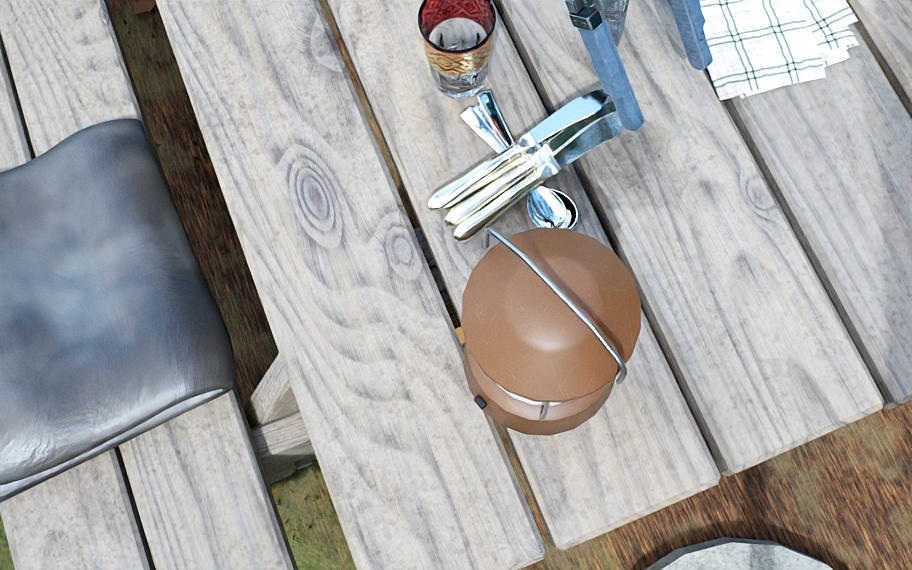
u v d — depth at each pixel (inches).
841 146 32.17
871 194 31.61
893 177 31.78
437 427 29.57
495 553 28.38
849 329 30.88
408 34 33.85
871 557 55.67
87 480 41.39
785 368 29.87
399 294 30.92
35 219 43.93
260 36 33.96
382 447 29.42
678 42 33.49
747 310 30.47
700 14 28.32
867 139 32.23
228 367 41.80
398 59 33.55
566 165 31.14
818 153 32.11
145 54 67.13
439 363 30.19
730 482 57.22
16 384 40.31
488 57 31.03
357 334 30.54
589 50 27.18
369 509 28.86
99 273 42.73
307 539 56.78
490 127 32.45
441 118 32.81
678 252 31.12
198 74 33.55
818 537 56.10
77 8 48.74
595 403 26.89
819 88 32.85
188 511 40.90
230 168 32.41
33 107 47.05
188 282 42.56
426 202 31.87
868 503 56.63
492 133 32.22
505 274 23.56
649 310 31.10
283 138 32.71
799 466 57.40
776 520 56.47
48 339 41.63
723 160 32.08
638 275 31.05
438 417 29.67
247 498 41.02
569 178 32.02
